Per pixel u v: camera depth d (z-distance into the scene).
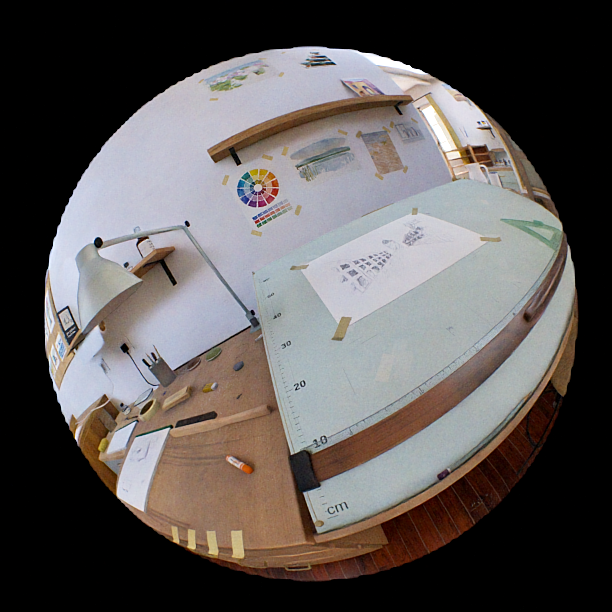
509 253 0.333
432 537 0.384
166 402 0.575
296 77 0.567
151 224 0.698
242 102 0.588
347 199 0.817
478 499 0.422
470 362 0.234
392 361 0.300
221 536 0.171
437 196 0.665
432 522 0.462
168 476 0.309
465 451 0.170
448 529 0.376
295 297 0.520
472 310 0.295
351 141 0.731
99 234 0.636
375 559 0.398
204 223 0.749
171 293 0.809
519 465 0.392
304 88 0.602
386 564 0.335
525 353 0.201
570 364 0.214
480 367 0.222
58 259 0.558
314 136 0.703
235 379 0.554
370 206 0.841
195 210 0.724
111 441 0.581
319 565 0.442
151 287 0.781
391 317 0.360
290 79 0.569
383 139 0.740
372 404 0.266
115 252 0.690
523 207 0.418
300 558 0.265
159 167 0.621
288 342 0.417
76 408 0.854
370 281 0.450
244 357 0.647
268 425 0.357
